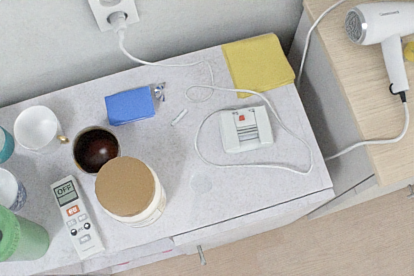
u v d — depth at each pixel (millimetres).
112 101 828
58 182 792
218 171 819
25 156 827
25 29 717
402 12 782
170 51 953
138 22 810
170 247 1100
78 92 866
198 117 851
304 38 971
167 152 830
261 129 801
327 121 983
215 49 894
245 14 896
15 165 821
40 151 788
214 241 977
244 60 874
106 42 840
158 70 880
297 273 1481
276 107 857
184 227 789
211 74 866
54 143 792
